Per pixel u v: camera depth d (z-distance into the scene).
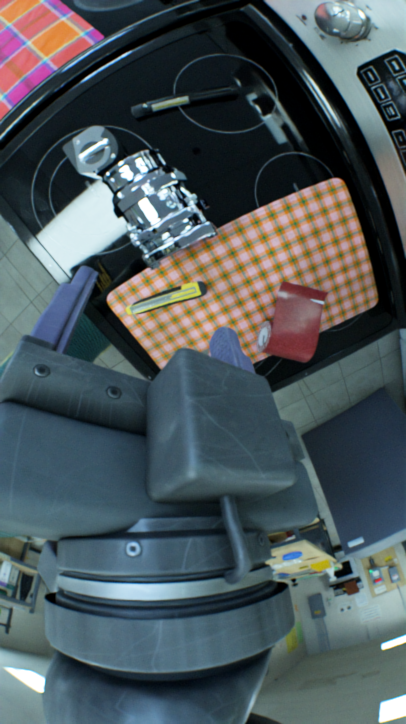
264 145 0.303
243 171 0.331
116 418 0.065
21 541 1.811
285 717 0.862
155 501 0.055
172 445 0.051
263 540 0.056
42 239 0.374
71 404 0.060
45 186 0.320
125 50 0.192
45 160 0.293
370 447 1.605
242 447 0.052
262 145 0.303
